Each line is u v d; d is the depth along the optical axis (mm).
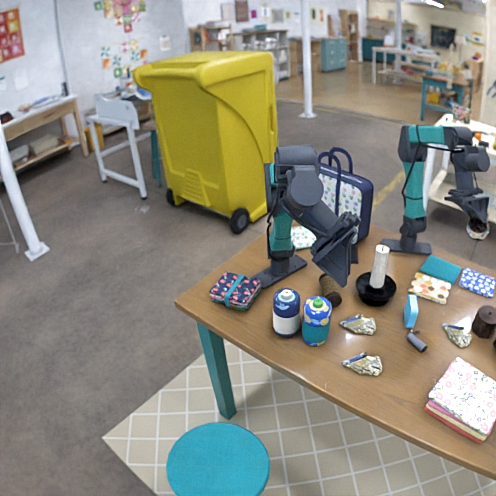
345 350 971
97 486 1298
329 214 674
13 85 4044
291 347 998
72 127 5099
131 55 5313
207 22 6059
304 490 1279
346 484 1277
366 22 10932
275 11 7470
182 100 2481
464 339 925
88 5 4315
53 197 3752
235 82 2263
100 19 4590
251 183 2798
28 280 2549
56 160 4820
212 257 2639
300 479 1324
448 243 2575
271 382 1760
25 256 2828
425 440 713
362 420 1528
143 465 1401
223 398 1473
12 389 1715
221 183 2629
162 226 3032
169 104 2600
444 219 2851
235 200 2727
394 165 3774
